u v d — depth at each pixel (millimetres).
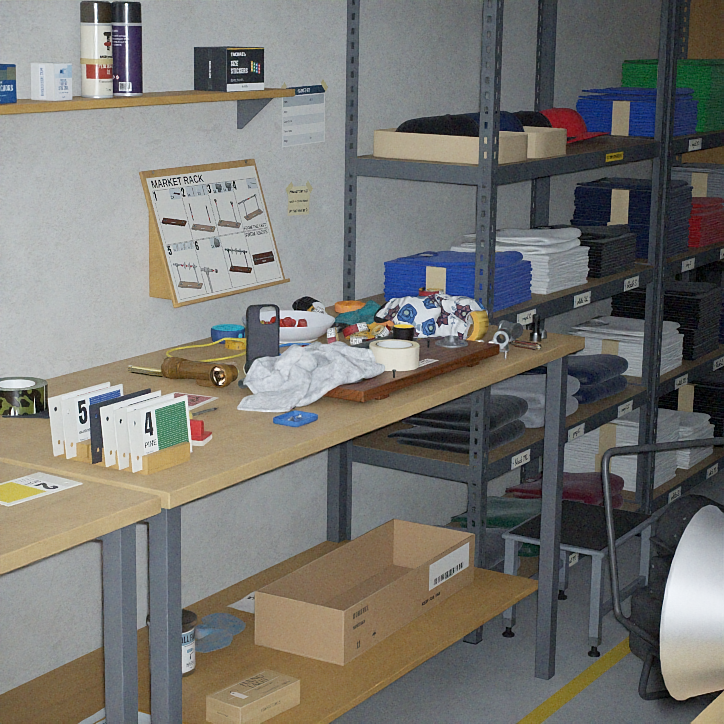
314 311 4156
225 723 3371
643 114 5371
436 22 4802
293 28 4193
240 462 2934
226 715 3365
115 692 2764
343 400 3411
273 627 3781
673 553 4137
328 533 4565
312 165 4345
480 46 5048
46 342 3556
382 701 4124
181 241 3809
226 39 3962
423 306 3965
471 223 5141
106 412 2858
